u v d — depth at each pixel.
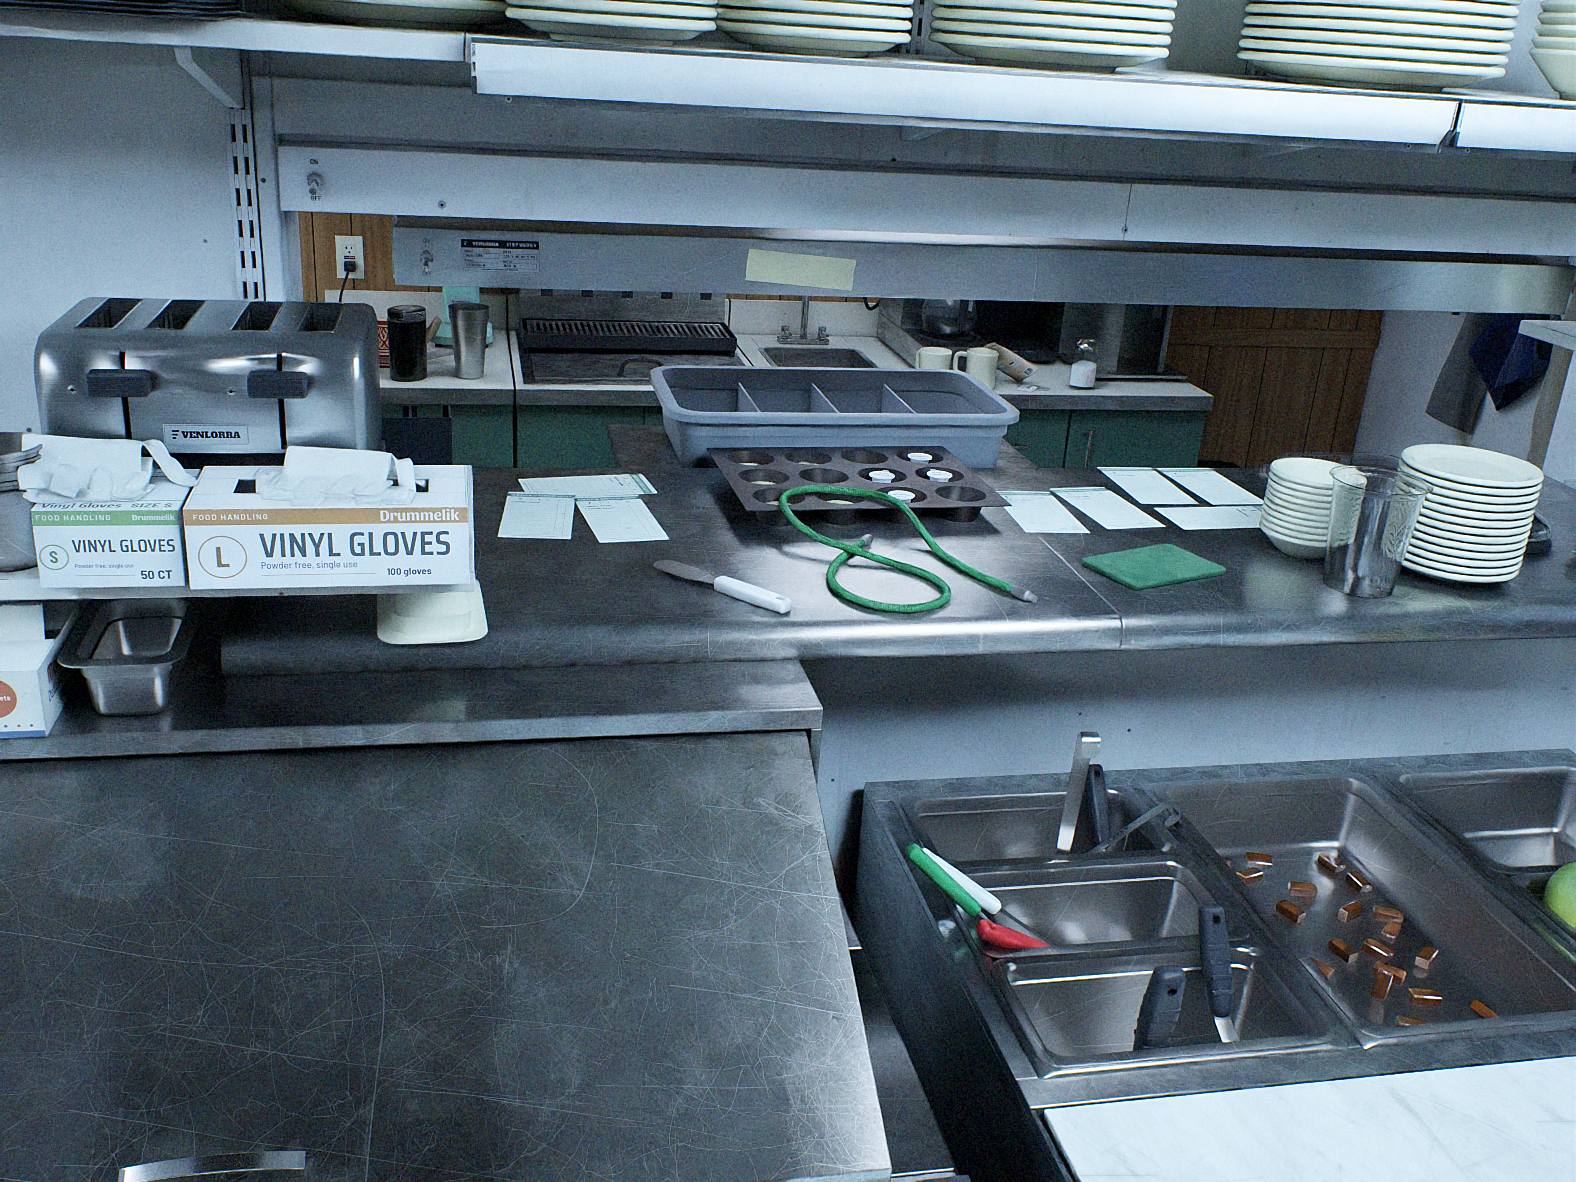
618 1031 1.231
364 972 1.232
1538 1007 1.661
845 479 1.955
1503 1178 1.318
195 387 1.340
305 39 1.173
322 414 1.372
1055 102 1.293
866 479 1.988
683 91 1.228
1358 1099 1.405
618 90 1.219
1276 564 1.822
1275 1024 1.560
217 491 1.298
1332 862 1.961
